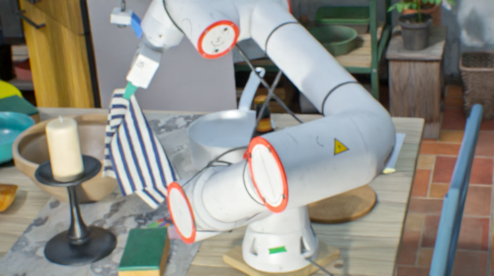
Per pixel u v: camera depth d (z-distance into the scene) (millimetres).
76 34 3533
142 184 2151
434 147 4254
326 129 1626
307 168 1589
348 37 4505
